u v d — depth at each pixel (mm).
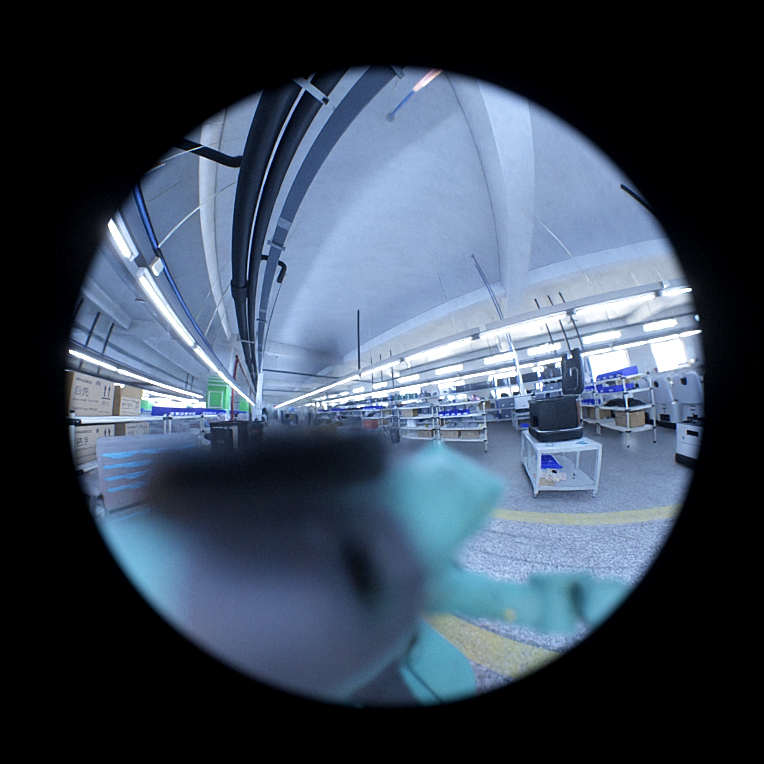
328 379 57
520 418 4332
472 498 89
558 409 972
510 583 78
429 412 7349
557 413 976
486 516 107
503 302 3143
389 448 60
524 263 1544
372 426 69
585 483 542
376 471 53
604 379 1058
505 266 1907
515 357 1720
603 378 1080
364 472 50
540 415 1120
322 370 53
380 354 7970
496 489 124
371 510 62
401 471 61
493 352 7294
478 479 139
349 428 62
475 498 91
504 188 562
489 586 91
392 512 62
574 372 911
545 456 1306
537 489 869
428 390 10416
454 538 60
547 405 1064
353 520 58
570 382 996
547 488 797
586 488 502
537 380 3949
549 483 831
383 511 62
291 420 52
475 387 5832
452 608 84
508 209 791
